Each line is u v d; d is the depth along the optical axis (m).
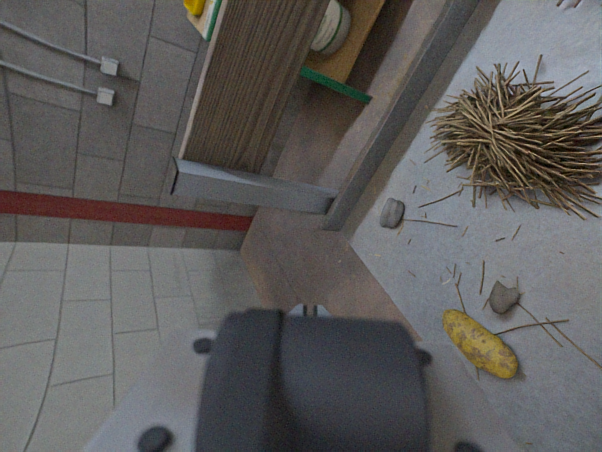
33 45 1.529
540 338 0.365
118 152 1.958
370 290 1.630
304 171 2.191
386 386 0.062
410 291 0.508
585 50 0.360
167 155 2.100
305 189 0.595
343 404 0.060
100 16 1.543
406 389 0.062
